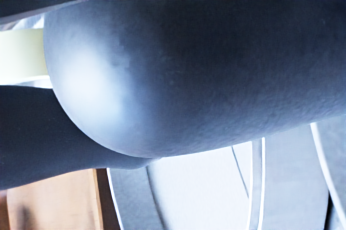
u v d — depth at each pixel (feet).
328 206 0.753
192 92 0.340
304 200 0.729
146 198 1.057
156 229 1.037
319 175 0.728
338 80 0.373
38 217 1.665
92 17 0.337
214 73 0.340
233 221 0.856
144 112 0.342
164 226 1.035
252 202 0.721
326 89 0.372
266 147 0.703
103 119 0.351
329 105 0.383
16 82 1.224
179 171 0.976
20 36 1.175
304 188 0.725
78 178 1.387
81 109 0.355
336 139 0.620
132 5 0.332
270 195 0.714
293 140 0.712
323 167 0.614
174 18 0.332
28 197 1.728
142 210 1.048
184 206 0.972
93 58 0.339
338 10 0.364
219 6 0.338
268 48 0.348
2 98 0.797
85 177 1.350
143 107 0.341
